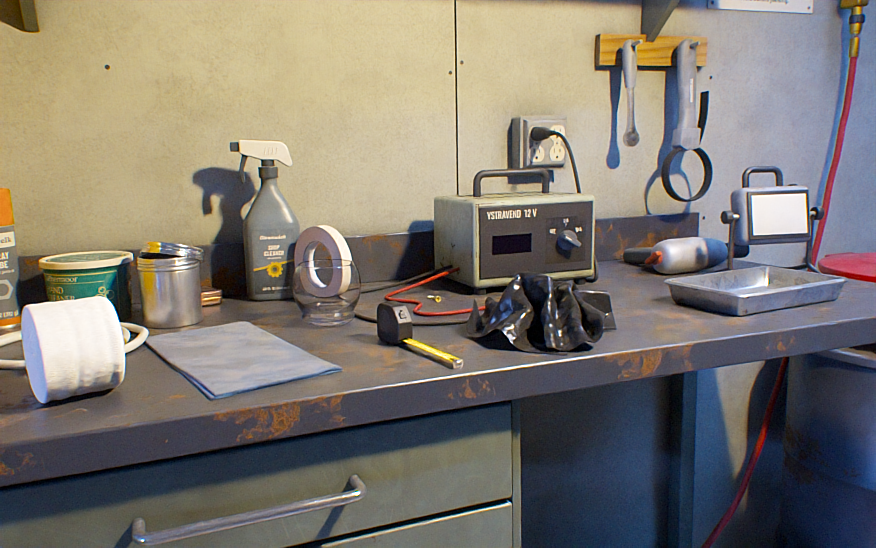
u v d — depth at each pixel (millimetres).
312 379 825
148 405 757
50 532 719
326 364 860
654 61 1573
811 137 1792
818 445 1545
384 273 1416
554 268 1298
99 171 1228
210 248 1290
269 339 991
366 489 802
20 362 889
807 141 1789
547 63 1502
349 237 1380
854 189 1870
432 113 1426
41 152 1193
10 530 705
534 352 911
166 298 1071
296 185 1350
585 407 1667
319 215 1374
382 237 1404
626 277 1402
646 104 1605
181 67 1250
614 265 1541
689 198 1686
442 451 865
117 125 1227
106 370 765
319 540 839
